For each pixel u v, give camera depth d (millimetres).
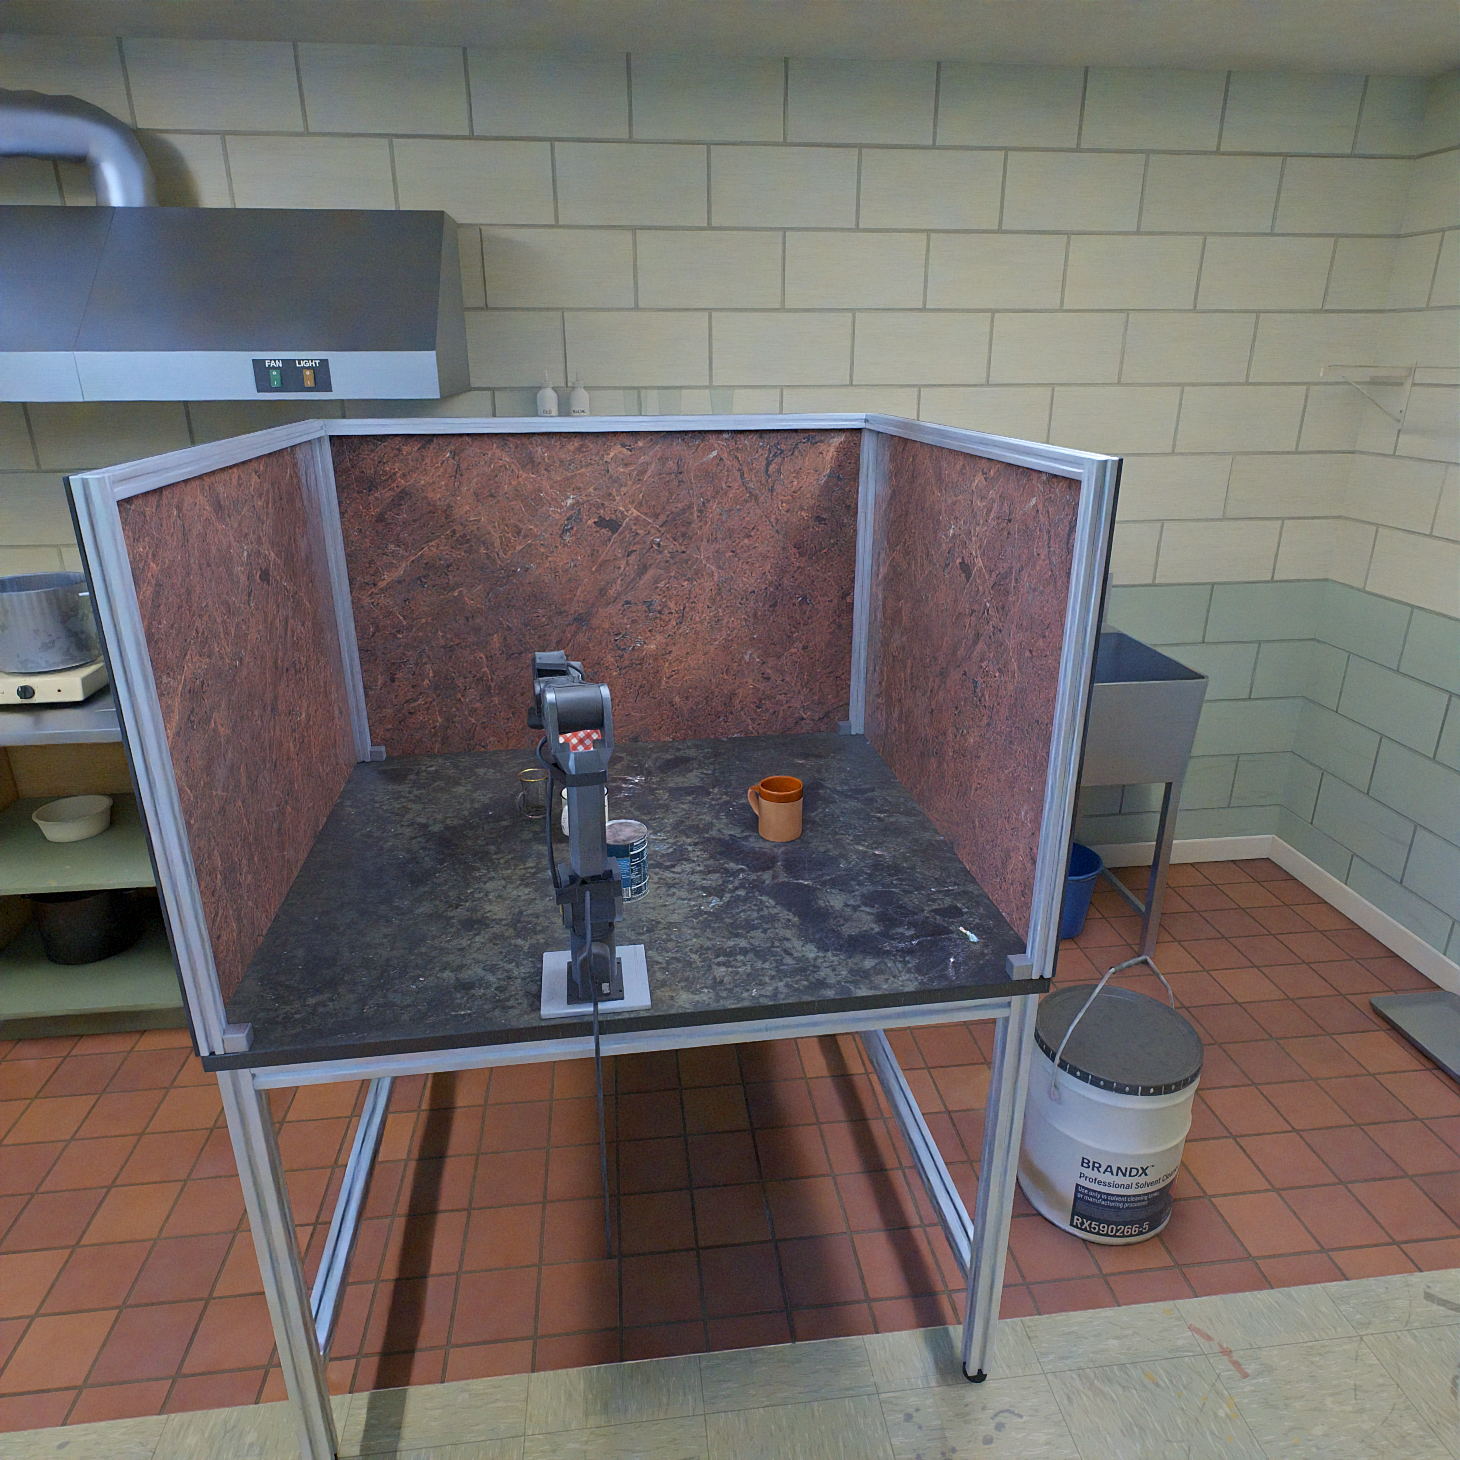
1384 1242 2033
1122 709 2626
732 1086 2472
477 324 2687
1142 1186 1975
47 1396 1739
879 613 2214
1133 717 2640
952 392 2898
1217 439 3040
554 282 2674
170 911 1223
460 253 2623
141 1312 1891
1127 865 3523
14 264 2208
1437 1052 2581
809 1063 2552
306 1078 1344
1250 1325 1860
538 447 2091
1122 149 2727
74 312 2156
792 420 2126
